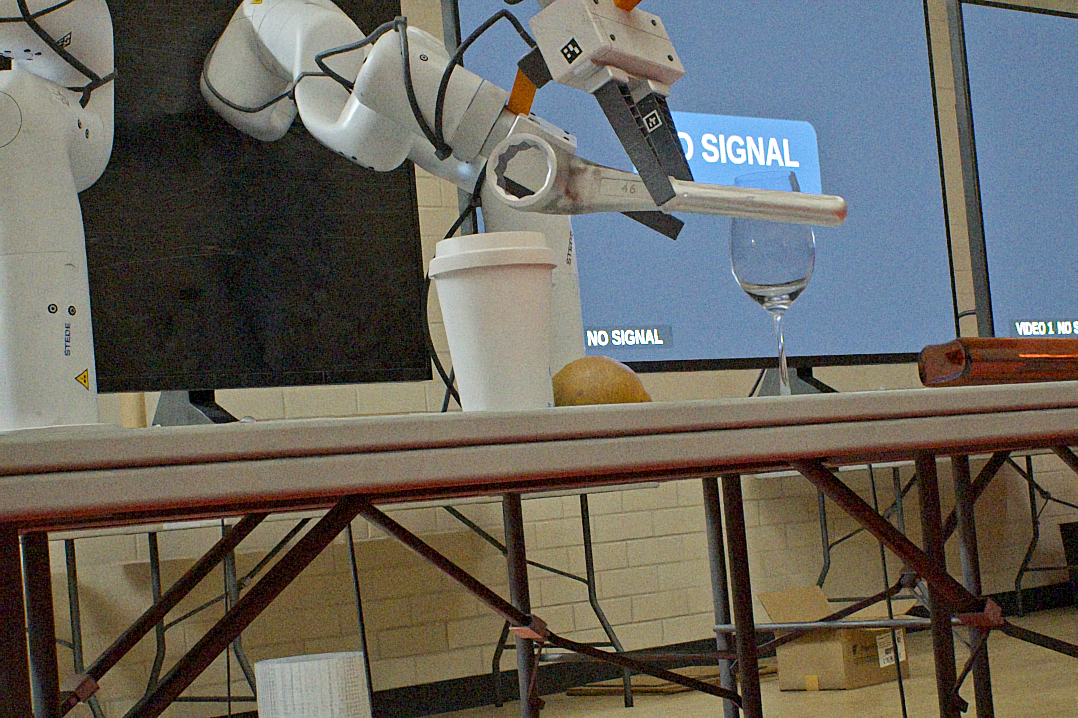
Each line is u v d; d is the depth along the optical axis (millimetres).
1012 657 7986
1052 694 6621
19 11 1929
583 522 7522
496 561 8061
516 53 2908
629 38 1927
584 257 2954
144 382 2476
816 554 9278
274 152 2630
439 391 7959
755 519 9041
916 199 3445
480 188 2493
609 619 8420
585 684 8060
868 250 3354
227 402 7327
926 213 3458
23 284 1910
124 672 6957
